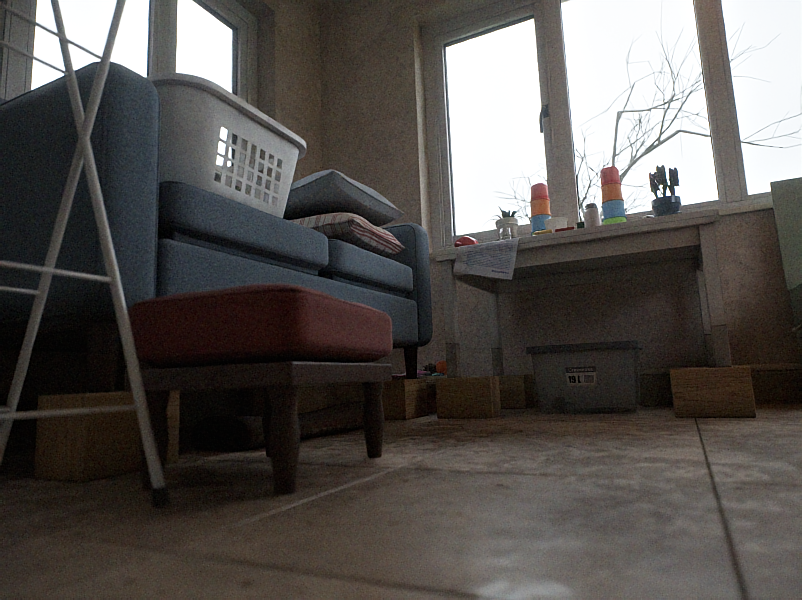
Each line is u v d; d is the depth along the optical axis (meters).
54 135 0.972
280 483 0.711
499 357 2.388
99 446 0.897
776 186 2.017
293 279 1.353
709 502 0.583
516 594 0.360
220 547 0.490
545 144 2.624
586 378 1.859
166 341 0.768
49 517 0.634
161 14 2.295
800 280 1.940
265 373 0.721
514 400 2.269
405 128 2.843
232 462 1.025
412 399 1.950
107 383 0.941
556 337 2.369
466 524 0.534
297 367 0.722
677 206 2.226
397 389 1.914
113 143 0.938
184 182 1.081
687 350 2.135
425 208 2.794
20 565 0.461
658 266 2.150
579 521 0.529
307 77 3.024
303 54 3.012
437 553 0.450
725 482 0.683
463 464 0.897
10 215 1.010
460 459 0.952
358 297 1.624
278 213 1.441
